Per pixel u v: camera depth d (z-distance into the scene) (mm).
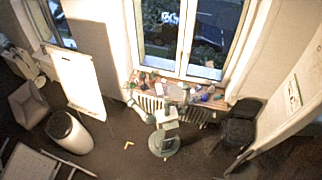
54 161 1584
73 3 1878
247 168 1777
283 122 1392
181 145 2614
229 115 2174
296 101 1245
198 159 2398
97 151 2561
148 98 2585
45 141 2602
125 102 3217
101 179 2193
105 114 2184
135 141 2710
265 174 1949
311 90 1041
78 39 2331
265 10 1267
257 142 1859
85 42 2323
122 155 2523
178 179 2180
